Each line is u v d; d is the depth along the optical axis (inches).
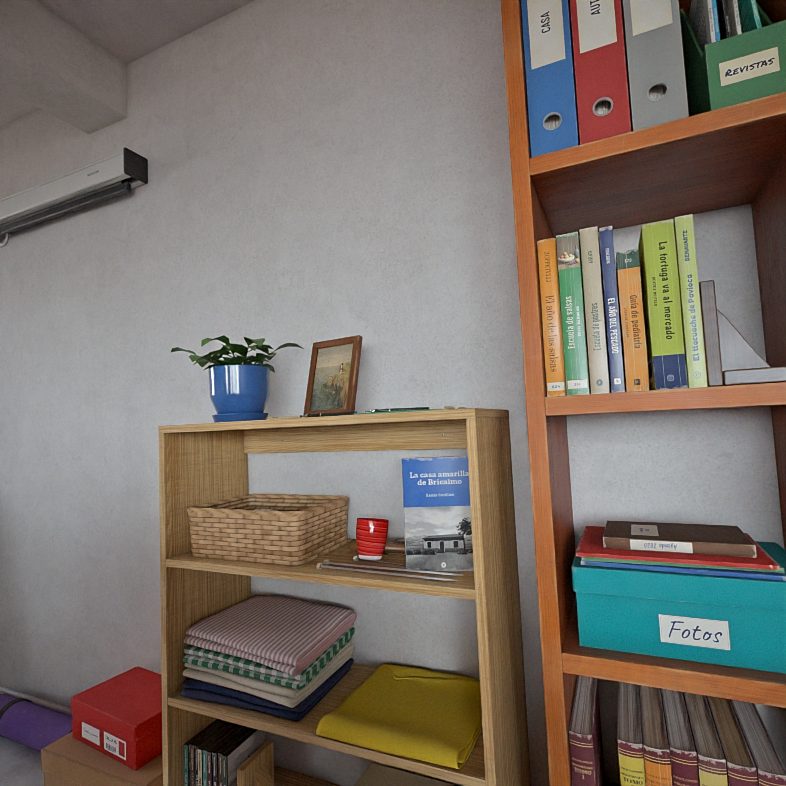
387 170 51.61
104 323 69.40
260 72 59.42
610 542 31.96
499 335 45.94
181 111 64.78
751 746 28.28
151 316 65.49
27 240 77.99
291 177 56.80
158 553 63.09
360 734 37.40
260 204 58.55
